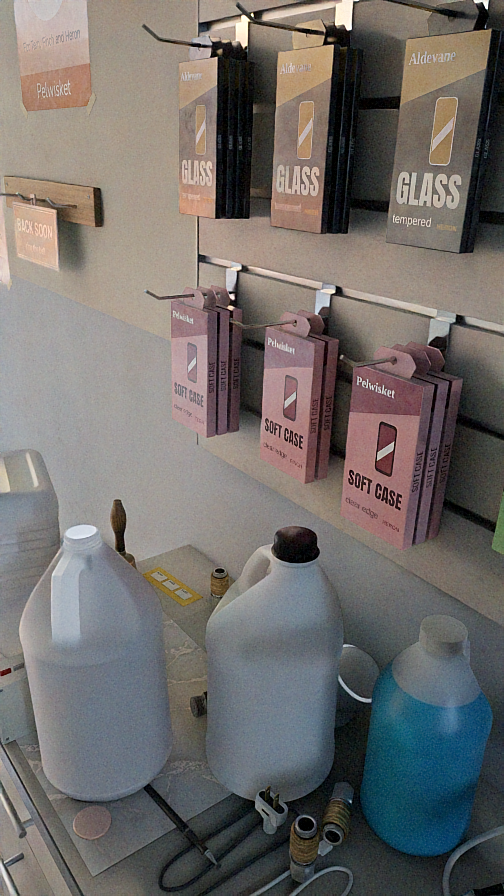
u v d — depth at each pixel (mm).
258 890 693
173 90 1048
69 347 1578
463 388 719
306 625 707
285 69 752
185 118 892
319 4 780
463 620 811
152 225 1178
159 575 1203
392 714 686
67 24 1265
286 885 702
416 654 693
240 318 969
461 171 625
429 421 695
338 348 854
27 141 1522
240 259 973
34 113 1462
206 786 807
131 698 732
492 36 578
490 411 699
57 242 1403
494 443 703
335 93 708
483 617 787
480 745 681
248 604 714
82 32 1228
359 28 728
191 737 873
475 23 591
